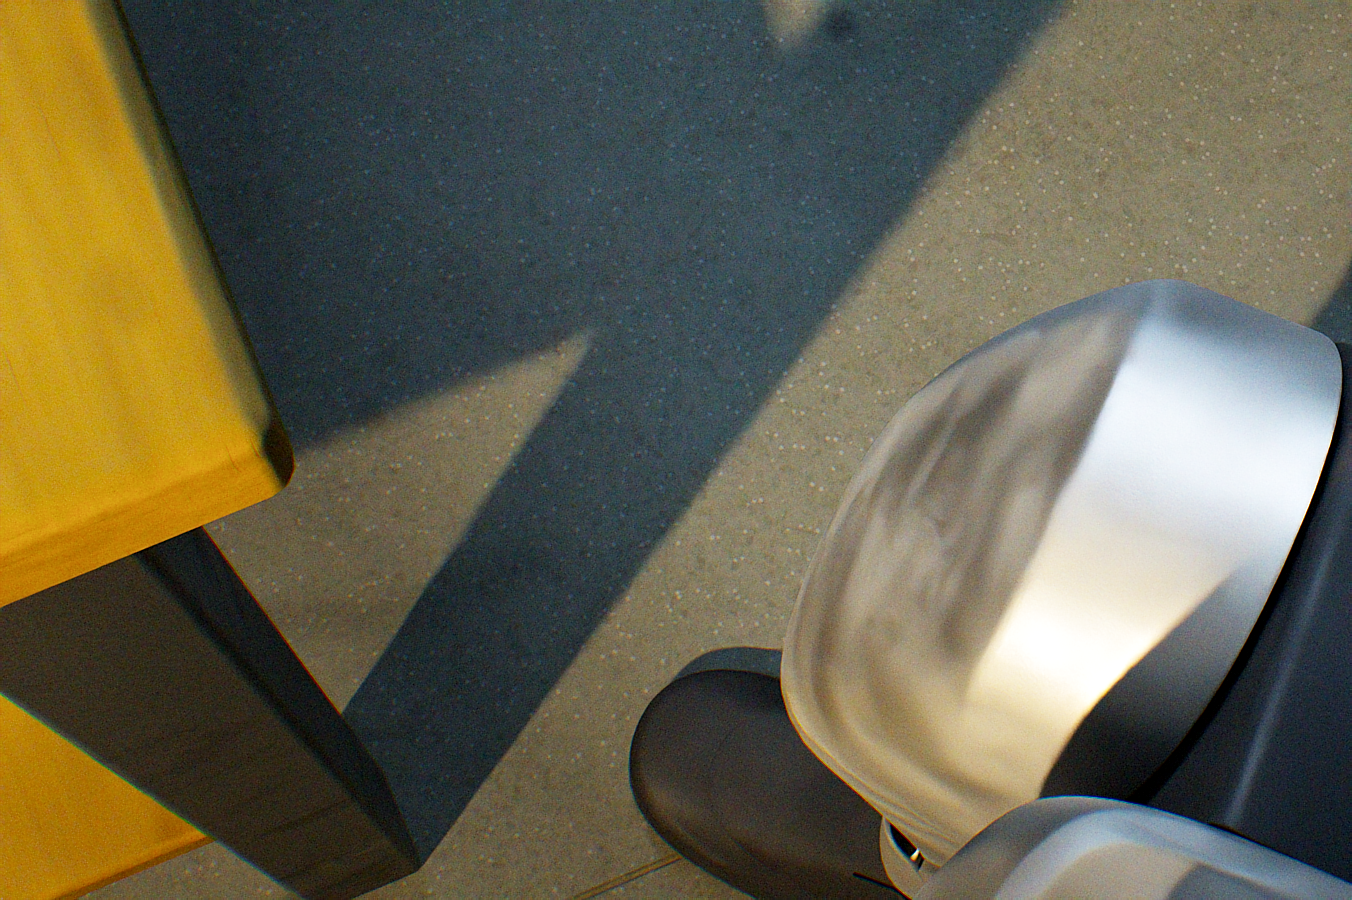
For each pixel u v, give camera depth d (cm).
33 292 37.5
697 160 129.4
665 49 130.4
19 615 54.5
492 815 121.4
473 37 129.4
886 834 91.8
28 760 88.9
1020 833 49.8
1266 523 56.1
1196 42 133.6
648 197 128.7
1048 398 59.4
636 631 124.1
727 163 129.5
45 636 56.8
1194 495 56.4
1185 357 57.9
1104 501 56.5
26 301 37.4
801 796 119.6
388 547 123.6
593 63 129.8
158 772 75.3
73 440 37.1
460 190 127.7
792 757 120.3
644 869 121.8
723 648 124.4
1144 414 57.1
